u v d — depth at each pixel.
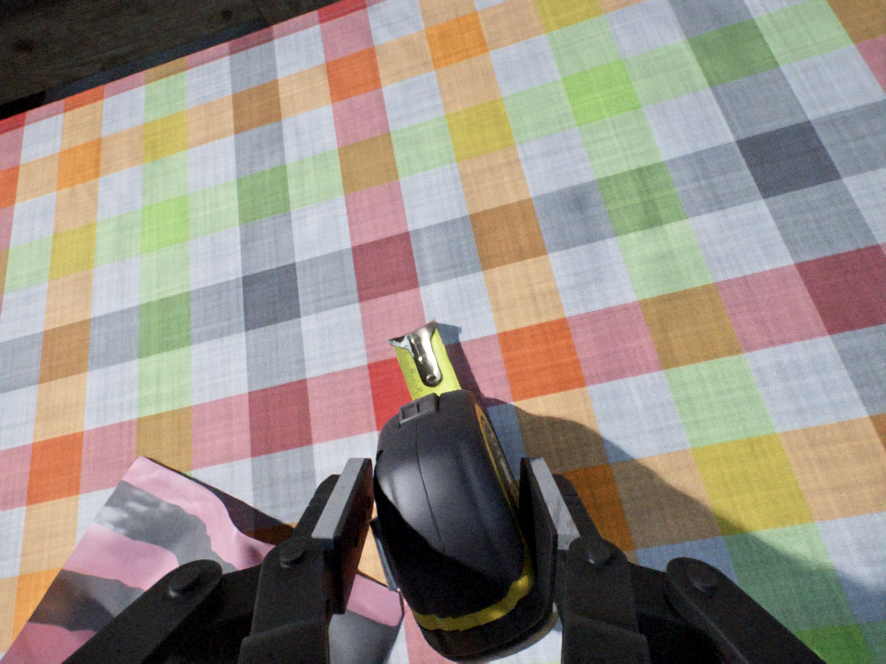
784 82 0.193
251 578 0.081
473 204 0.207
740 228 0.180
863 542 0.145
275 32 0.266
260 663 0.055
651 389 0.170
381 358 0.196
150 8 0.409
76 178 0.265
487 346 0.188
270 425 0.198
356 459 0.119
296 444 0.193
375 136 0.230
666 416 0.167
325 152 0.233
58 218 0.259
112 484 0.205
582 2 0.226
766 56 0.198
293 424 0.196
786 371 0.163
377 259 0.210
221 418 0.203
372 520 0.116
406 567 0.101
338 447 0.189
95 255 0.246
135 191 0.253
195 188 0.245
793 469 0.154
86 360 0.228
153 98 0.271
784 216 0.178
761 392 0.162
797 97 0.190
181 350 0.218
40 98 1.639
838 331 0.163
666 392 0.169
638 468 0.164
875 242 0.169
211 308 0.221
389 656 0.163
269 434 0.196
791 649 0.062
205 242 0.233
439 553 0.098
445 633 0.101
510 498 0.118
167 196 0.247
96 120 0.276
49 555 0.202
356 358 0.198
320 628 0.060
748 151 0.188
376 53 0.245
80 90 1.624
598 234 0.191
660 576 0.082
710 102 0.197
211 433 0.202
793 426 0.158
